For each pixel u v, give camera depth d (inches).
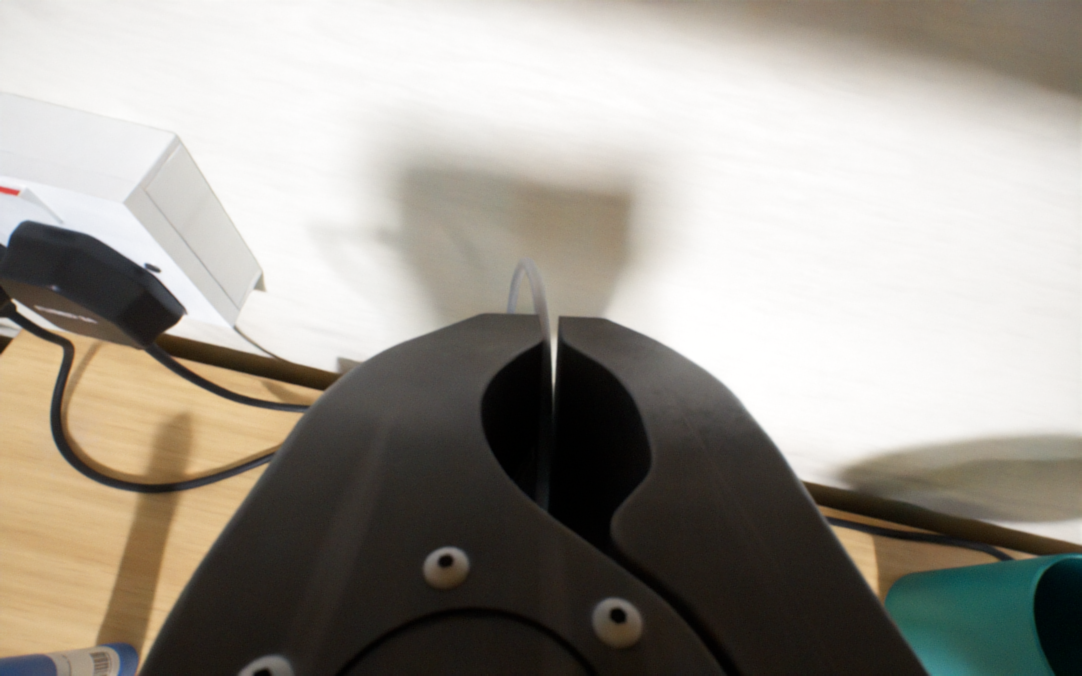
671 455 2.48
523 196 6.90
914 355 8.31
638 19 4.63
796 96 4.97
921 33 4.29
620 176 6.26
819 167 5.60
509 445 3.81
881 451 11.86
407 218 7.80
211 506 11.98
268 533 1.97
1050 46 4.19
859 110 4.96
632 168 6.12
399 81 5.70
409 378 3.08
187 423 12.75
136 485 11.82
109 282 7.63
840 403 10.22
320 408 2.72
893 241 6.31
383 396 2.86
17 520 11.40
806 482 14.78
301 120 6.49
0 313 9.31
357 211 7.89
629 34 4.77
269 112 6.48
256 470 12.45
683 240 7.03
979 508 13.85
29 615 10.67
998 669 9.64
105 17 5.73
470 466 2.35
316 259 9.36
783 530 2.08
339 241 8.71
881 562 13.21
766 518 2.14
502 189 6.86
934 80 4.59
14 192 6.57
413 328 11.06
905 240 6.26
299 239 8.90
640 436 2.80
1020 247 6.01
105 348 13.35
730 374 10.07
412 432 2.56
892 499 14.60
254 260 9.74
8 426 12.24
